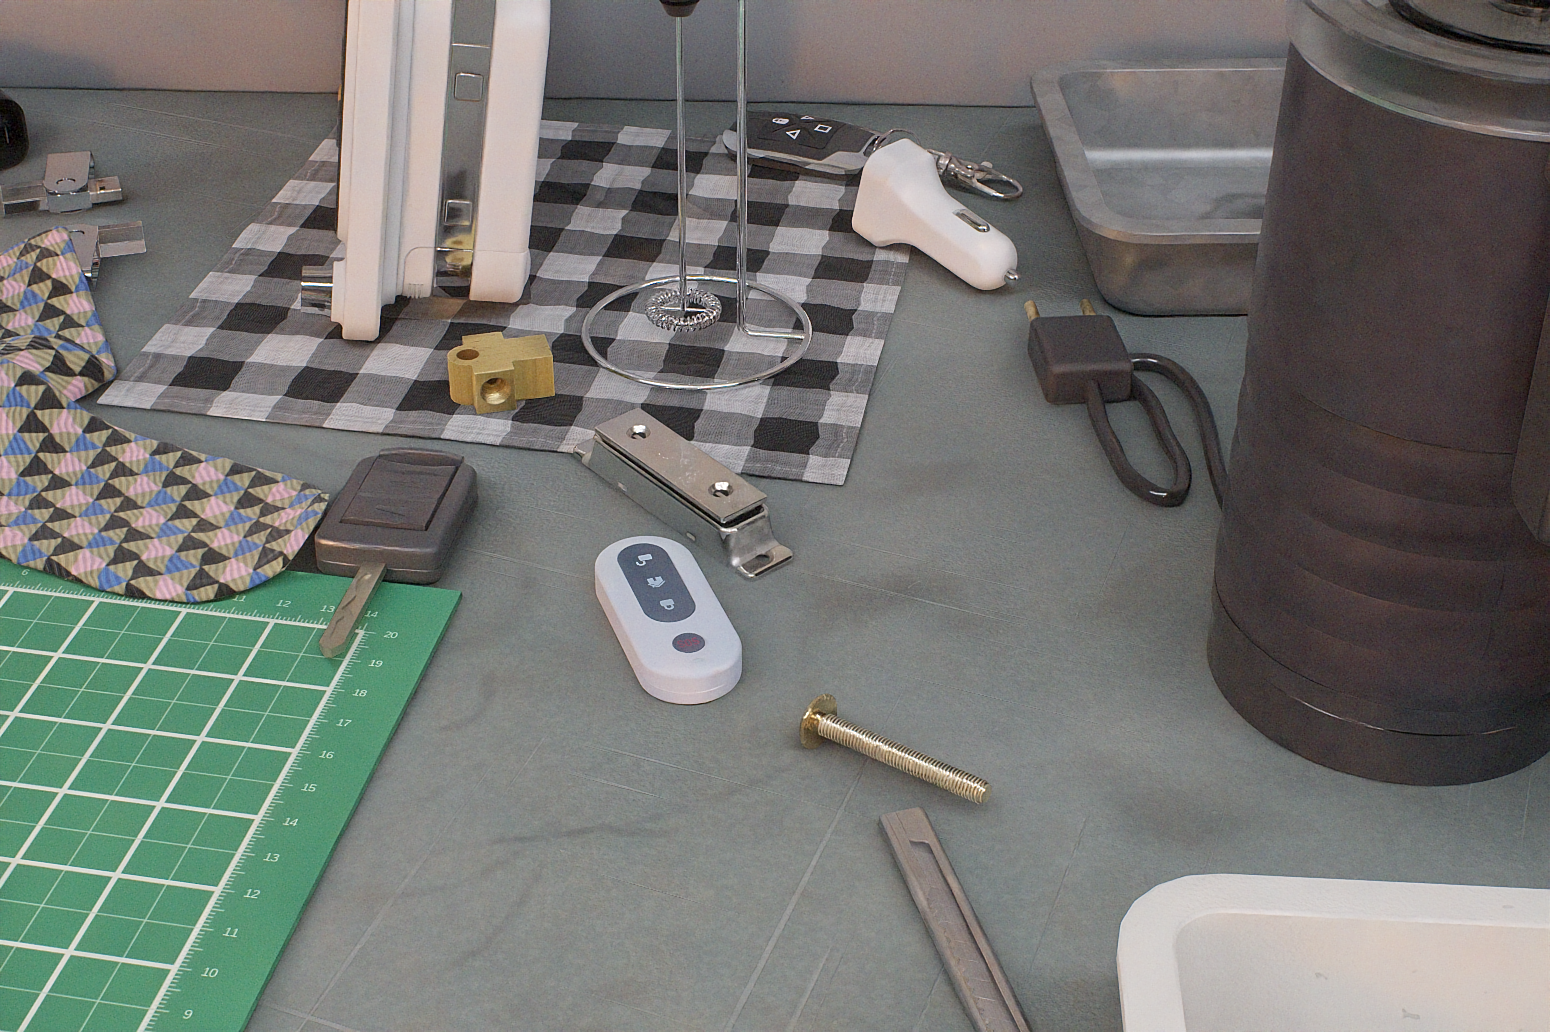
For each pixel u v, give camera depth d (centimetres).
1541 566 51.2
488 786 54.6
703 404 69.6
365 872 52.1
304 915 50.9
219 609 60.1
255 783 54.2
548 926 50.6
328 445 67.7
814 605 61.1
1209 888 43.3
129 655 58.4
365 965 49.6
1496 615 51.8
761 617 60.6
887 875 52.1
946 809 54.1
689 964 49.7
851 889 51.7
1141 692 58.0
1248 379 53.8
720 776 55.0
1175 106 83.5
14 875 51.4
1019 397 70.5
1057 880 52.1
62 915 50.3
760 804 54.2
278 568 60.6
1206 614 60.9
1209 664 58.8
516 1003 48.7
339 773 54.5
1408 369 48.6
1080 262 78.2
